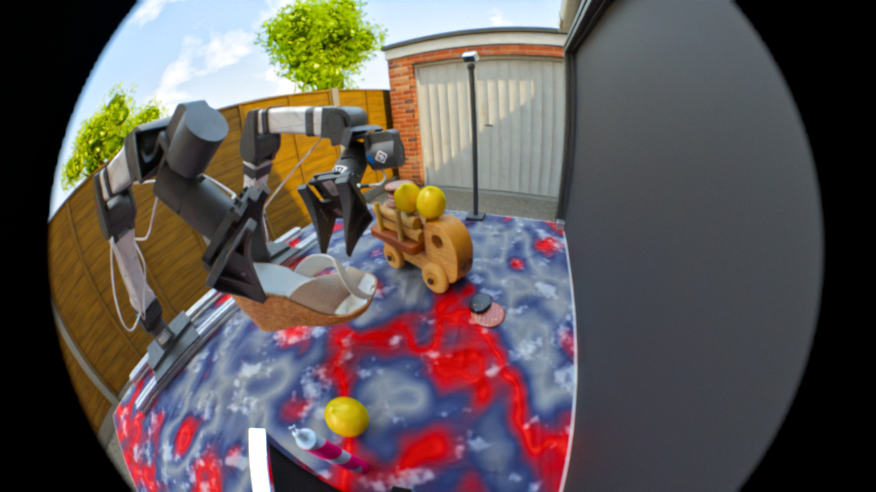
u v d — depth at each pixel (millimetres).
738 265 55
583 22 248
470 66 579
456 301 510
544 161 2983
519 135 2942
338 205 389
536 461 219
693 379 73
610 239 299
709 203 85
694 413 57
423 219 504
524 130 2878
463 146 3347
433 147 3529
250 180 465
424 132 3454
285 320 299
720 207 73
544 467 209
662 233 154
